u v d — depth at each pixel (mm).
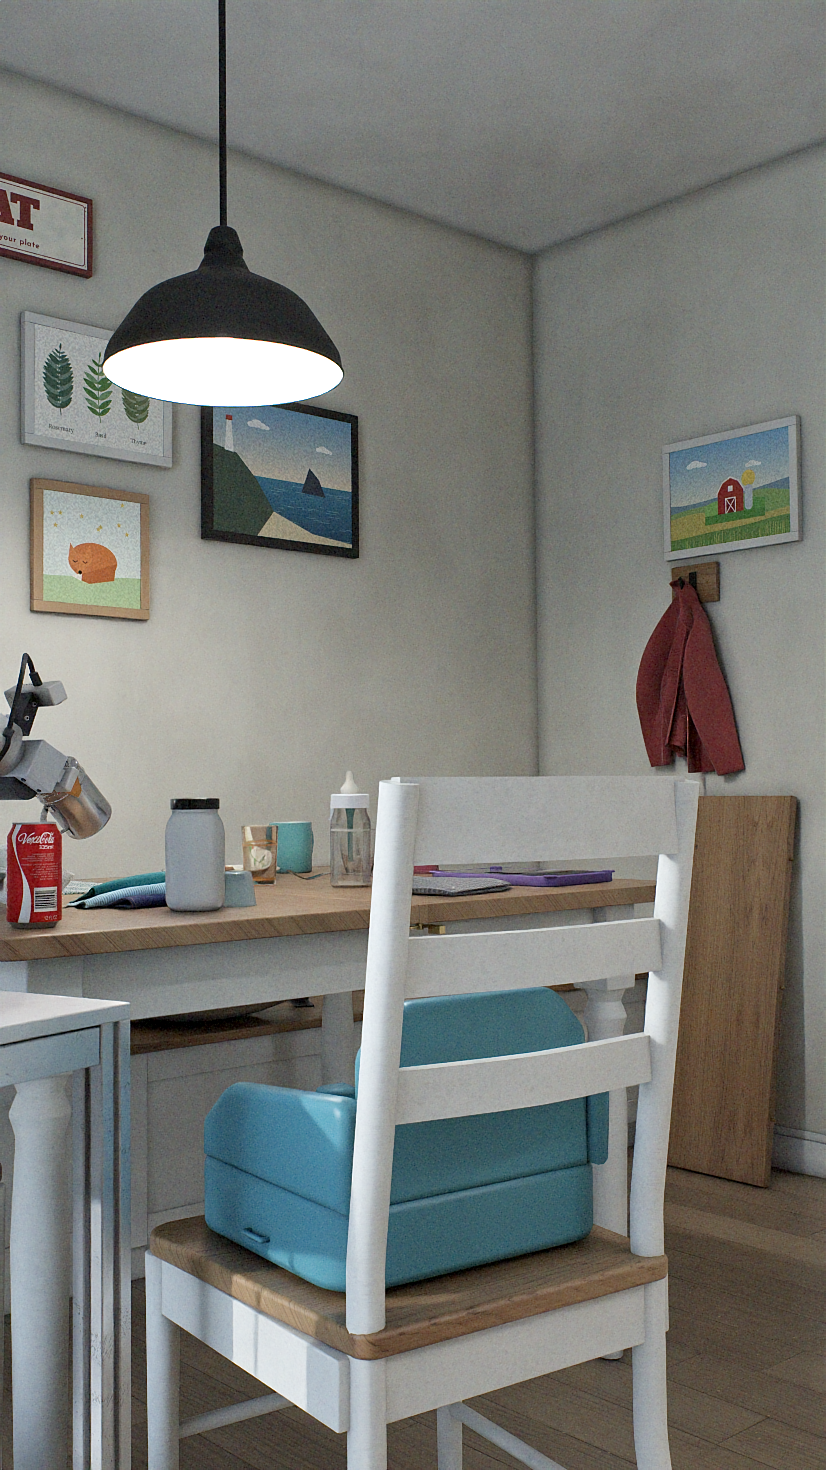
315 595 3546
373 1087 1221
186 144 3337
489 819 1253
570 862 3968
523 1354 1334
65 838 3068
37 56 2982
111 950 1619
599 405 3919
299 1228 1348
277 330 2139
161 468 3261
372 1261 1233
